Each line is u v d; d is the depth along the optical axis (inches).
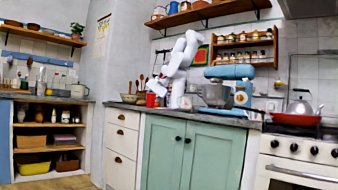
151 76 87.15
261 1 50.45
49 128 82.54
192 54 54.25
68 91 88.53
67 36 86.21
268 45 53.15
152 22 77.62
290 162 28.13
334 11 37.48
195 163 43.52
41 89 63.61
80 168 78.69
